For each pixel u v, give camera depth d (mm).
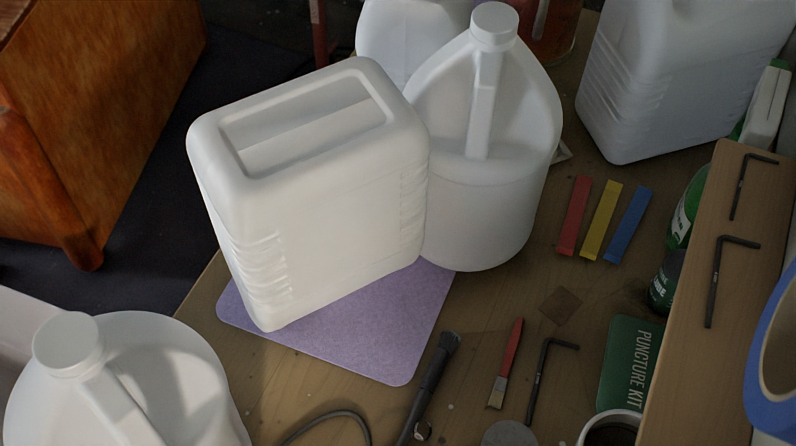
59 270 1860
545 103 687
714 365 564
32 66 1443
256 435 744
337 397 767
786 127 788
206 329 807
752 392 388
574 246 873
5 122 1415
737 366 563
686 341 574
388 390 772
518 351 798
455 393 771
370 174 607
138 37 1829
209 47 2299
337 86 634
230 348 795
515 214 756
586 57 1044
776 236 628
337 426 750
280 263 639
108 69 1717
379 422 753
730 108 902
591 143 959
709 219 637
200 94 2192
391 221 679
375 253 708
